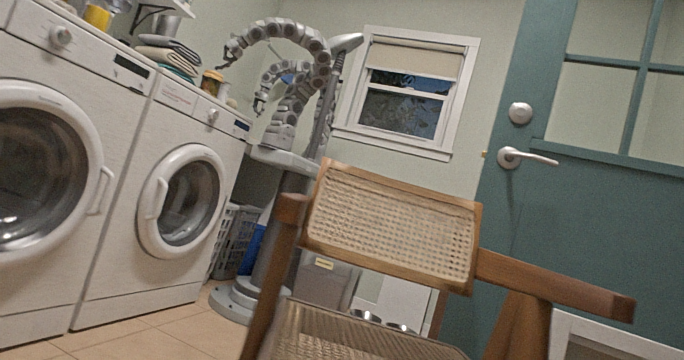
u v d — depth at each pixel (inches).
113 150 50.68
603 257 40.06
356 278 109.19
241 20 115.25
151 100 54.55
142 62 51.66
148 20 85.49
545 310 27.51
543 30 46.05
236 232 107.17
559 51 44.74
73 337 51.46
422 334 100.90
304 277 97.92
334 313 36.43
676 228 38.44
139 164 55.23
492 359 30.82
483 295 43.22
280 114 78.40
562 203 42.19
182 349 56.93
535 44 46.07
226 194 77.43
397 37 117.68
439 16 114.68
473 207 40.68
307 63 95.01
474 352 42.53
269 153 76.51
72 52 42.59
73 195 46.00
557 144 43.10
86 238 50.16
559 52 44.72
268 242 81.63
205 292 85.27
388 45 119.22
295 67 95.95
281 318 29.45
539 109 44.38
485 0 111.23
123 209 54.55
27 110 38.89
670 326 37.26
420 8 116.96
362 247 38.41
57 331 49.65
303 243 37.42
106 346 51.65
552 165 40.98
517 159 44.20
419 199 40.93
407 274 37.80
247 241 108.64
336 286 95.01
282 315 30.55
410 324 99.28
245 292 78.21
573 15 44.91
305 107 123.34
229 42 69.49
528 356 26.65
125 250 56.72
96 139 46.04
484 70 107.97
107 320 56.92
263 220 119.62
